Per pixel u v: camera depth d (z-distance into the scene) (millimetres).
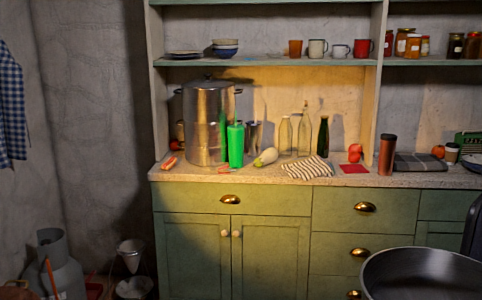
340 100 2220
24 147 1976
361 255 2035
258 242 2108
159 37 2122
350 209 1992
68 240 2677
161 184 2049
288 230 2070
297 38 2141
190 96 2003
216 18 2150
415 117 2209
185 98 2034
